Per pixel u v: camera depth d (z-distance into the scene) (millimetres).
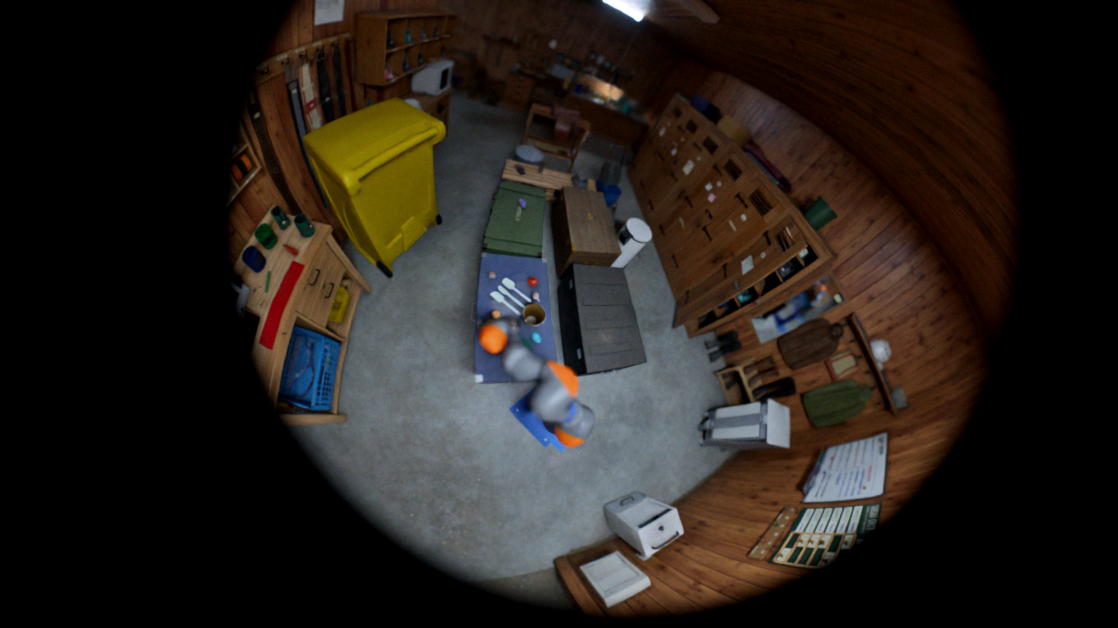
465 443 844
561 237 2210
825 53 760
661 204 3591
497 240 1668
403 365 950
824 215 1620
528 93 4057
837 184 1785
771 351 2088
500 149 3211
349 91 781
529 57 3881
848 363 1270
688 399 1949
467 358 1300
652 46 4348
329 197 705
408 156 1072
